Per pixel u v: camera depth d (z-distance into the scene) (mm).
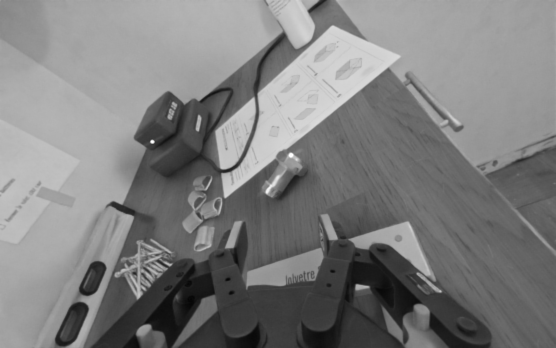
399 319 122
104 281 462
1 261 448
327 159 310
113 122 744
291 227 287
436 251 194
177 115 552
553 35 719
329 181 290
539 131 947
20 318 436
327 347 88
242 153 421
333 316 91
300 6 490
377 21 648
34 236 493
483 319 163
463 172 213
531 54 748
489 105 851
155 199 547
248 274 268
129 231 535
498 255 174
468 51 723
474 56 734
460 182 210
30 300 453
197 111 588
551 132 953
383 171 256
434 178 223
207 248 355
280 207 314
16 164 522
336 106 353
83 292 433
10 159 519
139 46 643
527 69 778
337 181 283
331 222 181
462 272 180
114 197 641
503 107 862
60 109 643
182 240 403
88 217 576
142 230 503
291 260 245
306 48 506
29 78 623
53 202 539
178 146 511
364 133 297
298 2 487
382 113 298
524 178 999
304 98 413
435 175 224
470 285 174
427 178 227
